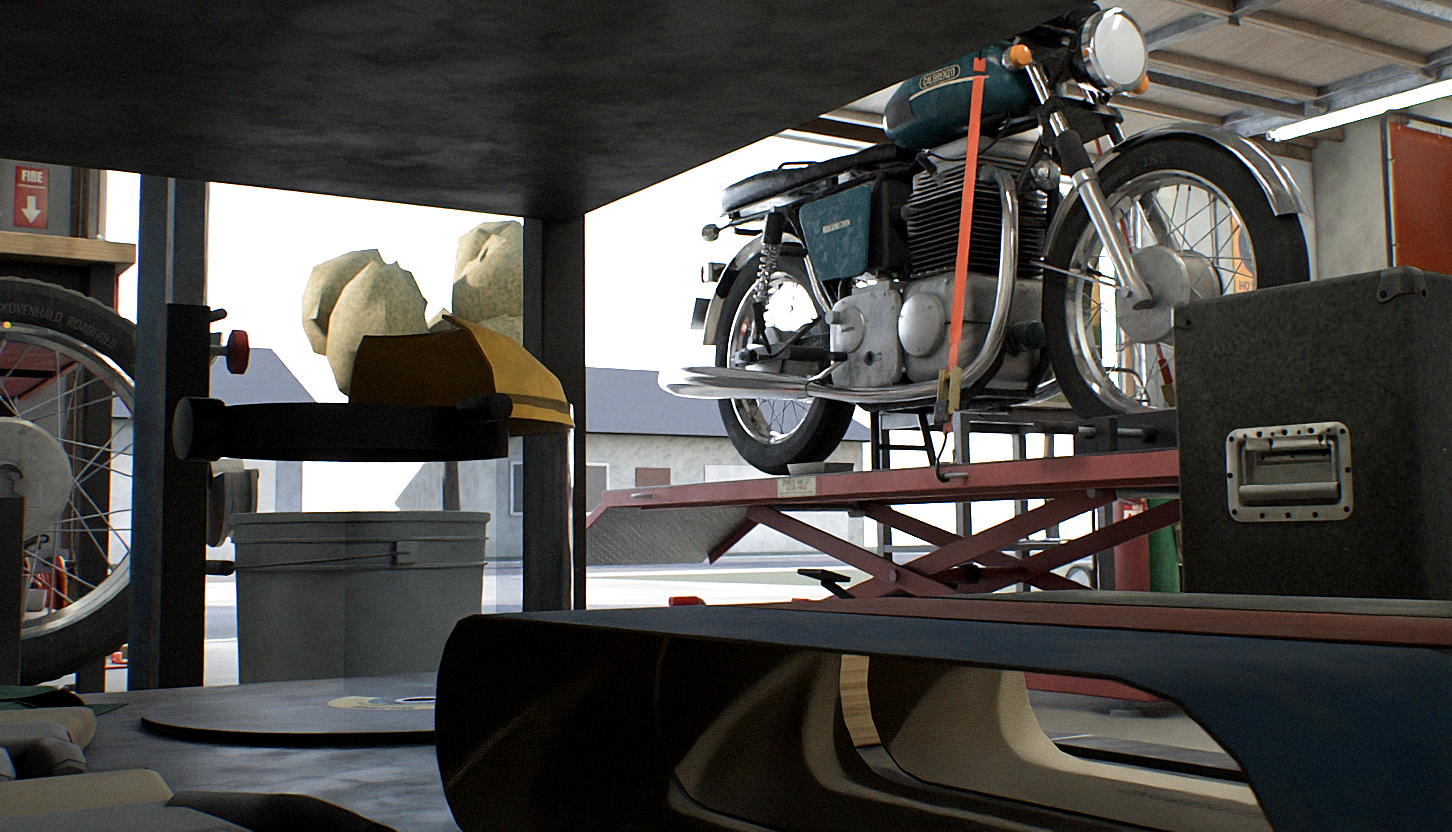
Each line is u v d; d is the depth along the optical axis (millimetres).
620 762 639
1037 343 3344
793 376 3778
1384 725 292
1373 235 8302
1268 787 264
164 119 1025
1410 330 1848
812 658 706
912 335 3419
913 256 3710
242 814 491
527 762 619
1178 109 6989
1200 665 310
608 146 1111
